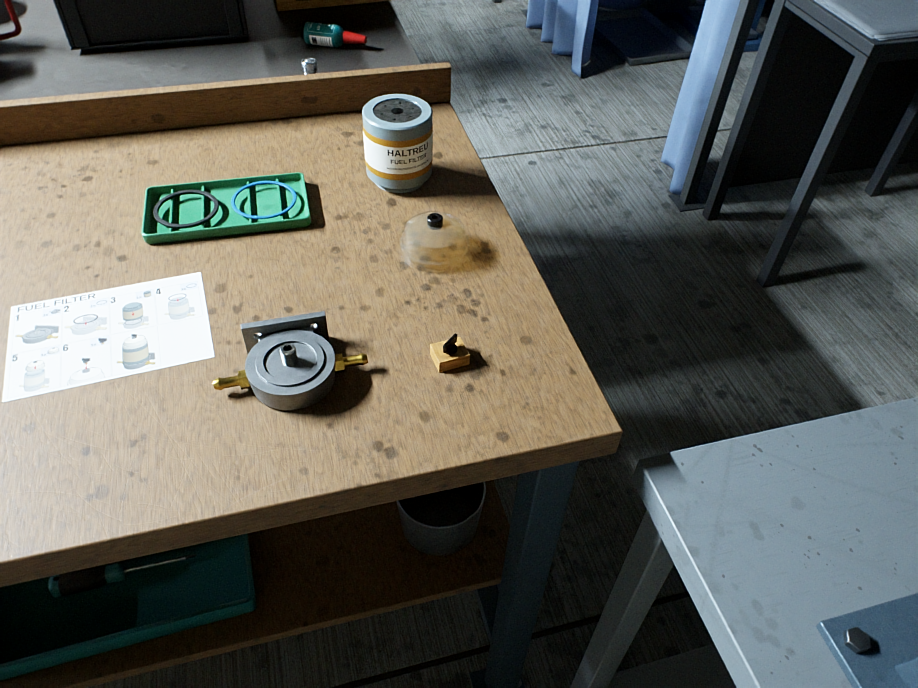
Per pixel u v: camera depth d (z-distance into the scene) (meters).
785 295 2.268
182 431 0.720
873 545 0.722
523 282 0.896
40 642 1.019
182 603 1.066
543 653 1.476
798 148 2.516
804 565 0.703
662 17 3.668
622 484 1.763
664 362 2.048
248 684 1.411
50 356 0.780
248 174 1.030
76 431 0.715
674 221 2.510
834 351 2.107
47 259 0.888
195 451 0.705
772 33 2.042
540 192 2.596
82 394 0.747
